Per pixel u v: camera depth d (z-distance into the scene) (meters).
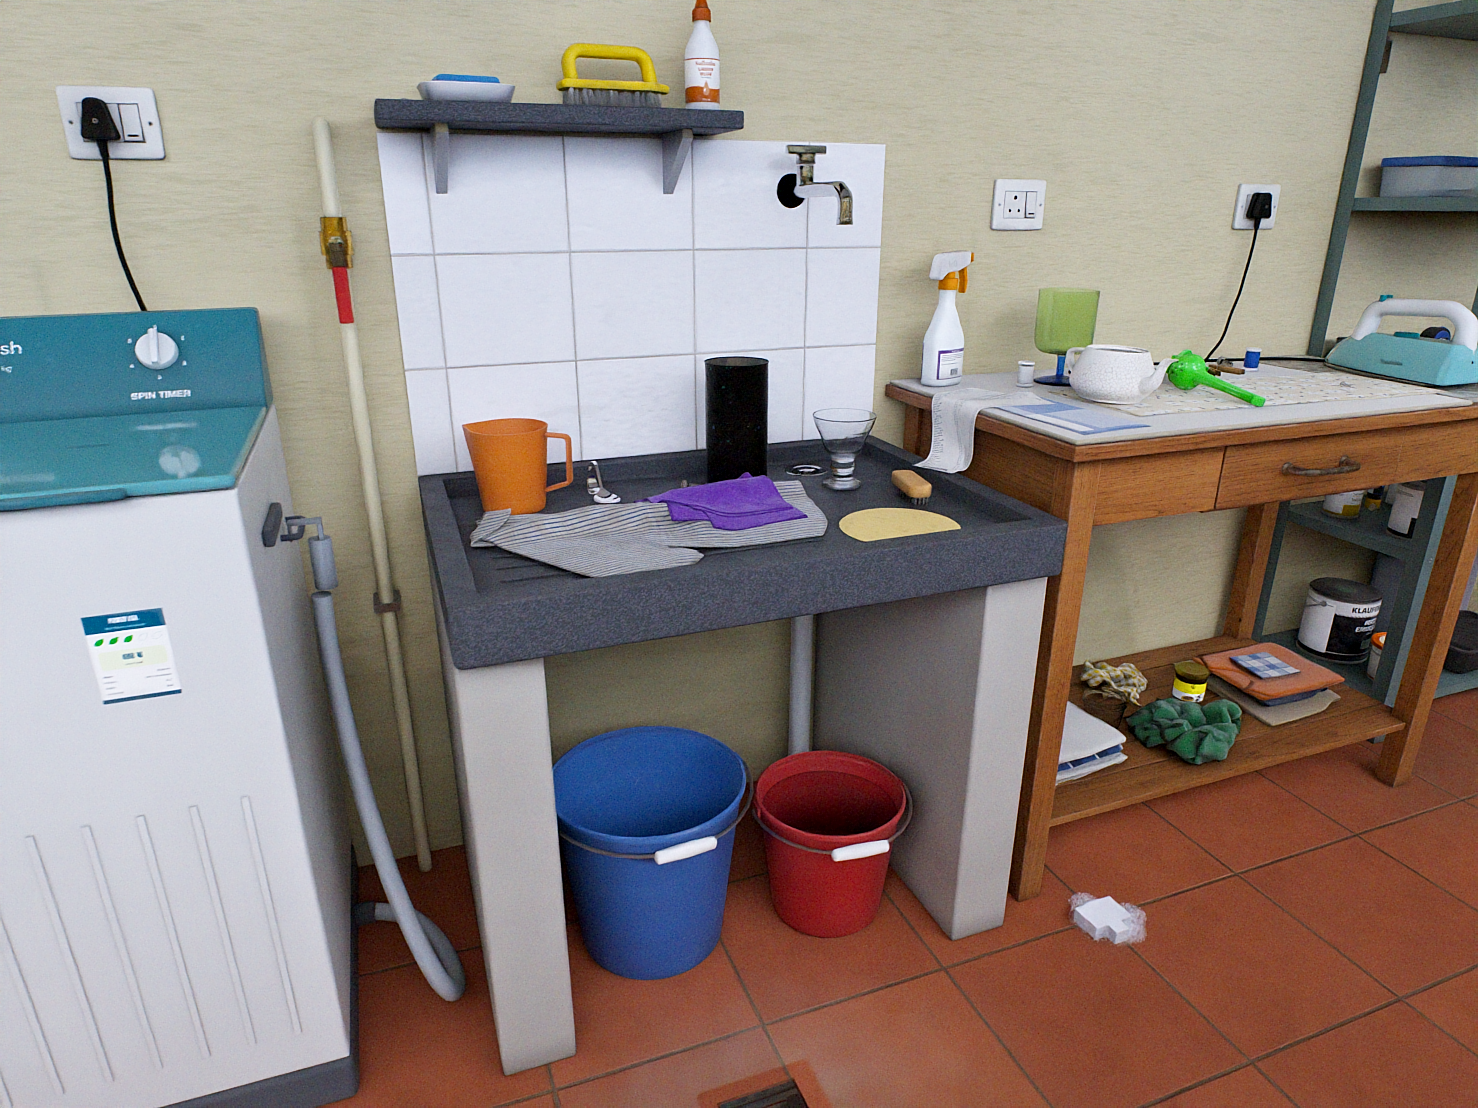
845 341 1.639
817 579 1.122
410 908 1.278
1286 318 2.000
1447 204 1.743
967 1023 1.327
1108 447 1.267
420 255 1.352
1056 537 1.234
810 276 1.576
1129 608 2.119
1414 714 1.804
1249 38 1.737
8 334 1.135
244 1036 1.094
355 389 1.336
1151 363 1.448
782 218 1.526
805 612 1.131
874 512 1.373
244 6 1.188
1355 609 2.111
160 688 0.931
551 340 1.459
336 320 1.347
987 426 1.424
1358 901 1.556
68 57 1.141
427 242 1.350
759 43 1.429
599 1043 1.296
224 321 1.216
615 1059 1.271
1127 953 1.451
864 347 1.656
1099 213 1.746
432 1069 1.255
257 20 1.198
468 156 1.332
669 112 1.293
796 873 1.440
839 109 1.507
